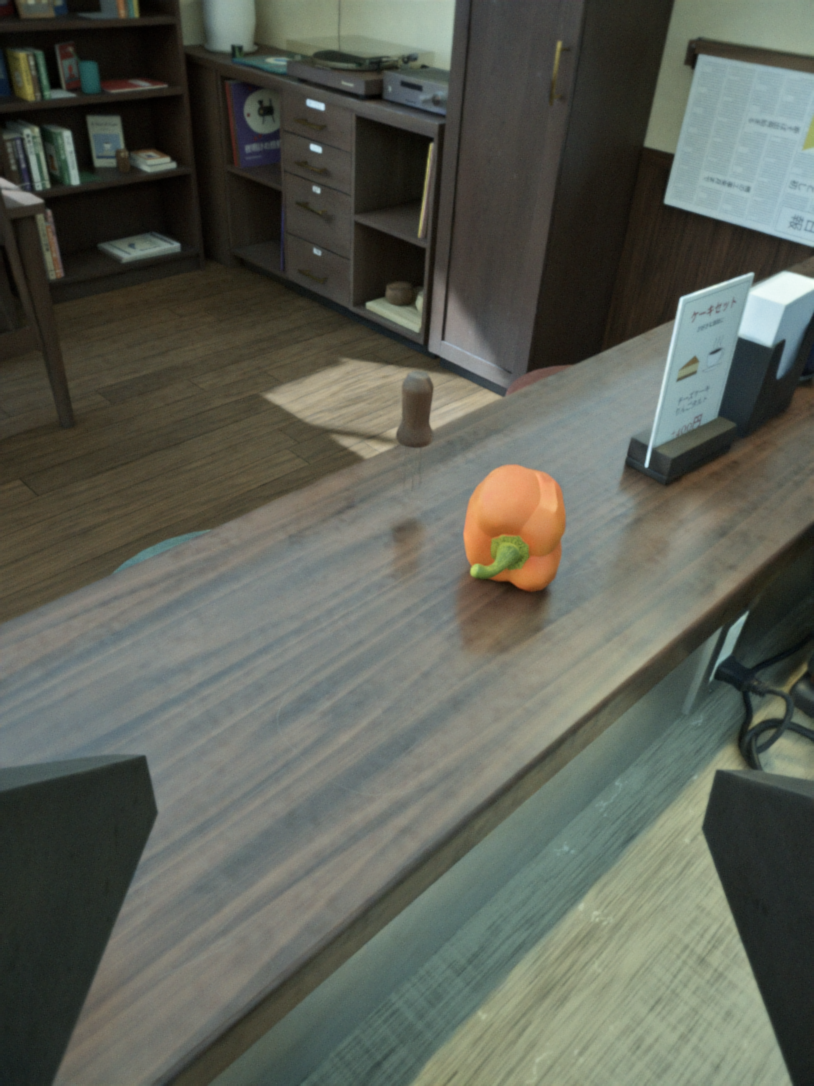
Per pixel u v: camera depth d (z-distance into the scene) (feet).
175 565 2.007
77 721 1.627
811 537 2.335
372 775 1.566
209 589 1.946
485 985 1.798
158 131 12.026
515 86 8.053
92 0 10.768
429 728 1.660
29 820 0.263
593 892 1.979
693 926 1.927
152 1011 1.224
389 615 1.910
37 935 0.270
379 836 1.467
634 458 2.442
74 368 10.057
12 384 9.670
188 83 11.733
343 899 1.373
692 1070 1.691
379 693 1.725
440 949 1.853
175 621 1.858
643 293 9.544
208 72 11.325
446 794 1.542
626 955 1.866
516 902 1.949
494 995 1.783
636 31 7.887
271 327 11.274
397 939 1.637
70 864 0.293
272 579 1.986
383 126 10.085
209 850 1.428
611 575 2.067
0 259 10.214
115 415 9.254
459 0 8.082
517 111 8.146
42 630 1.814
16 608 6.794
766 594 2.440
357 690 1.728
